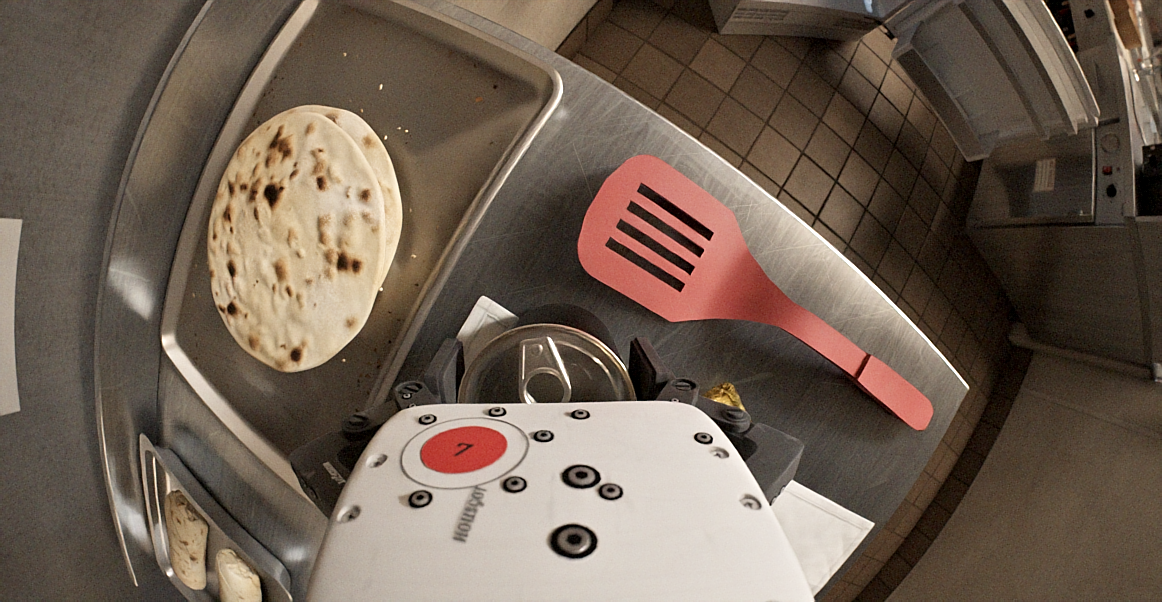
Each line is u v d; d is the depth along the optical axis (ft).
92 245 0.418
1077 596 1.145
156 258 0.661
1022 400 3.682
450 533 0.195
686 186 0.801
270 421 0.839
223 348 0.810
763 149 3.770
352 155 0.713
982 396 4.312
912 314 4.069
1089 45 1.313
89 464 0.448
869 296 0.903
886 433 0.950
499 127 0.809
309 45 0.744
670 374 0.534
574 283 0.858
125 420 0.614
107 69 0.244
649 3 3.538
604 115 0.824
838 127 3.788
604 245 0.786
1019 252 2.879
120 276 0.515
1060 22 2.627
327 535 0.185
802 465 0.939
